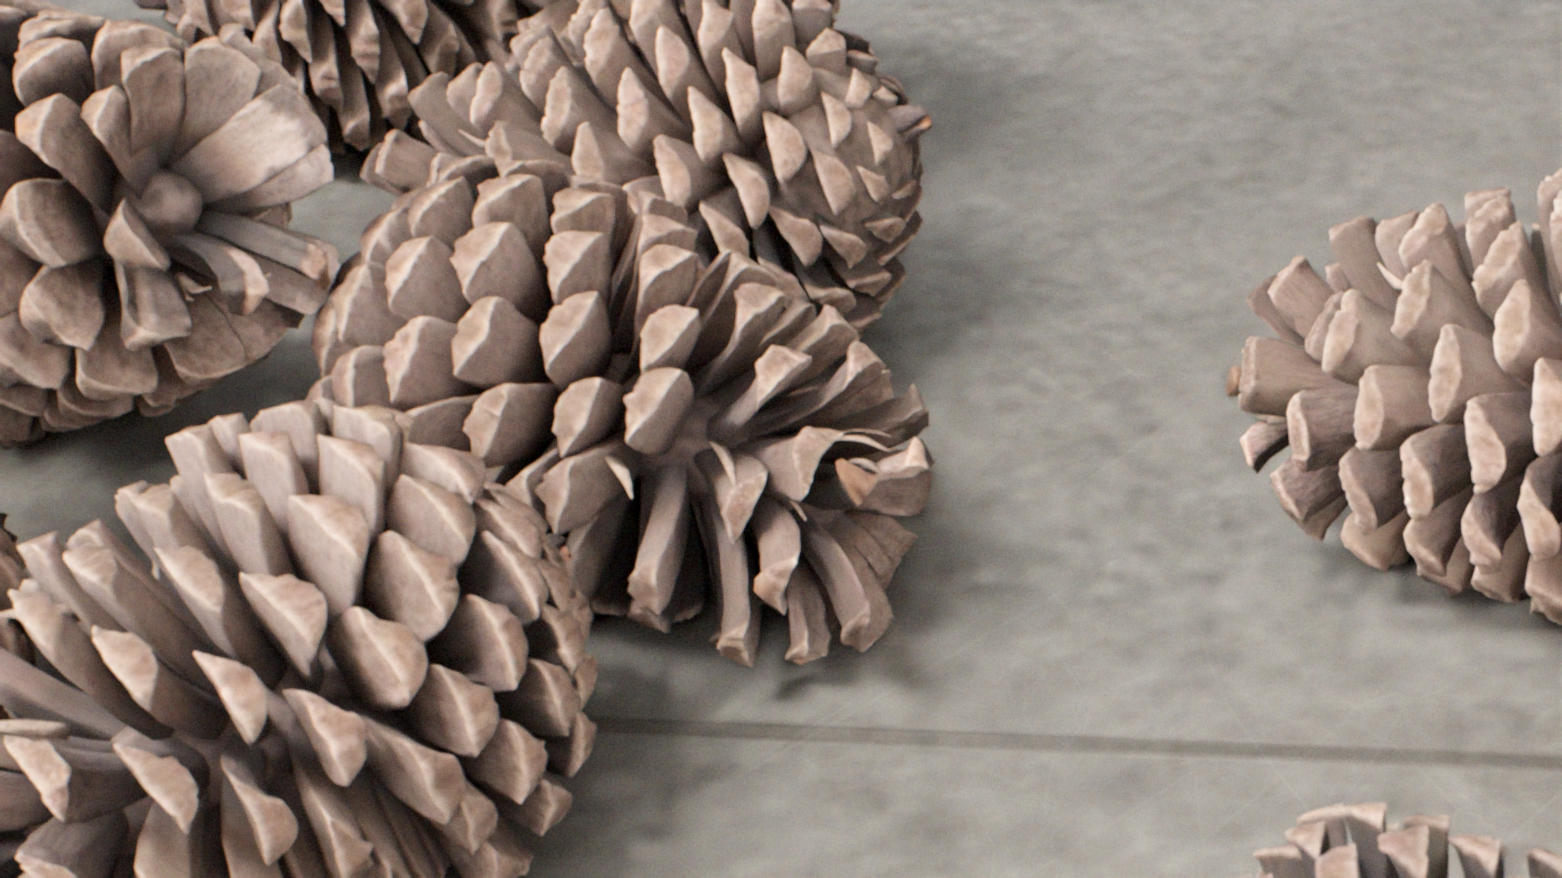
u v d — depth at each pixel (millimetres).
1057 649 397
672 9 418
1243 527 419
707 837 369
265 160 365
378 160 443
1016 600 407
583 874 364
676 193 411
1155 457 434
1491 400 366
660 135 411
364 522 326
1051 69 539
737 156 417
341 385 372
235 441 342
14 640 349
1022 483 430
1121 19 555
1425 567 385
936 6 563
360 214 504
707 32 411
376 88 501
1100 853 363
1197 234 487
